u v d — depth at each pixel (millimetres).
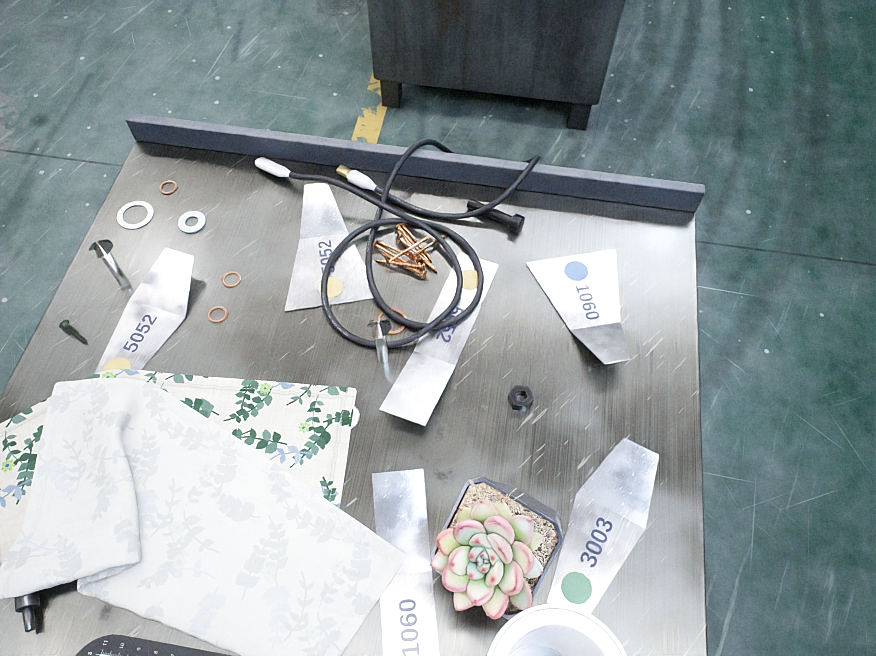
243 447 579
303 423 591
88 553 519
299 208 711
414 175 732
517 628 419
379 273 671
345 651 503
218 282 665
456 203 716
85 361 621
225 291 660
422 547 533
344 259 677
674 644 507
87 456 569
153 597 514
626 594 524
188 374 615
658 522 551
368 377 615
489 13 1639
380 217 699
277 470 569
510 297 658
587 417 596
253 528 545
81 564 513
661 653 503
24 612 505
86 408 588
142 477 565
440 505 557
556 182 706
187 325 641
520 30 1664
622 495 555
